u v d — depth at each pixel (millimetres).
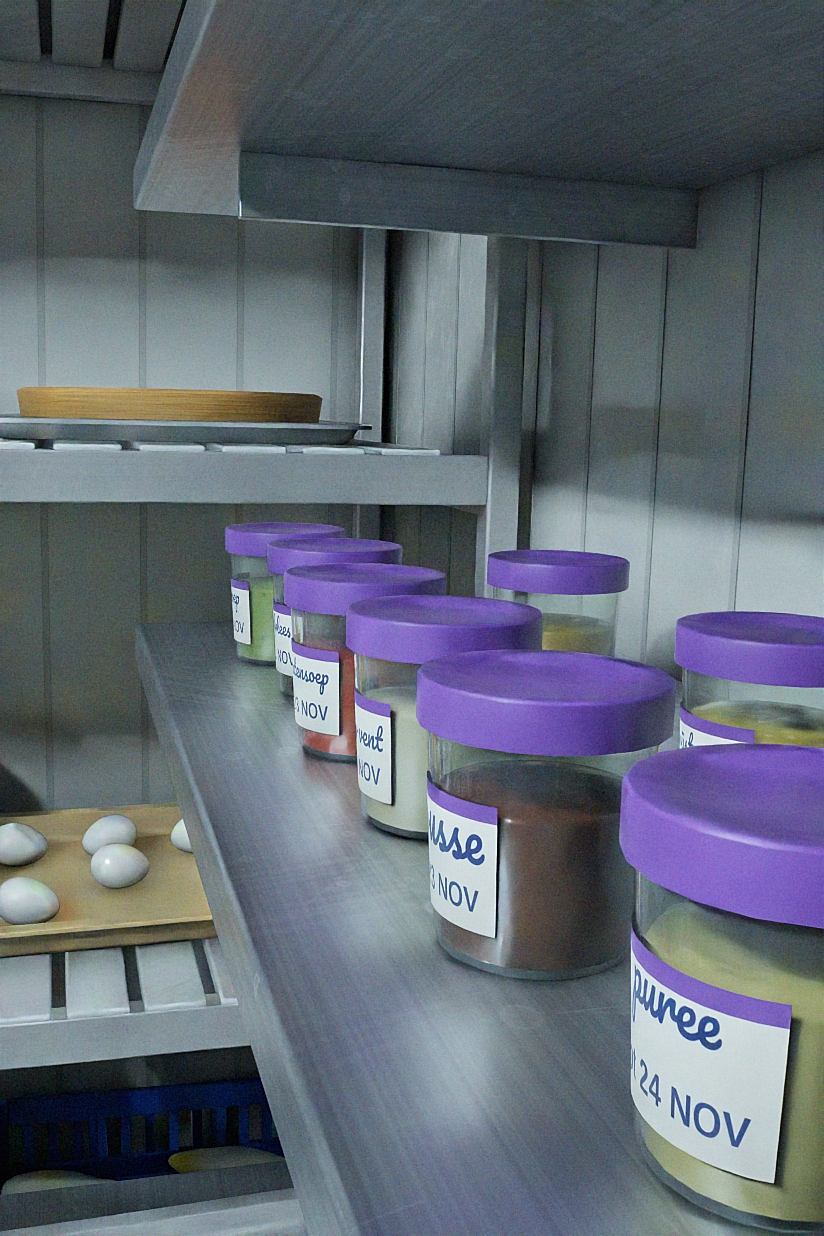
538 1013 308
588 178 653
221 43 425
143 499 846
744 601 645
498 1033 297
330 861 409
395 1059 284
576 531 856
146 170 676
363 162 623
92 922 981
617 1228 225
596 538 824
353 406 1332
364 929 355
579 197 656
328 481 878
